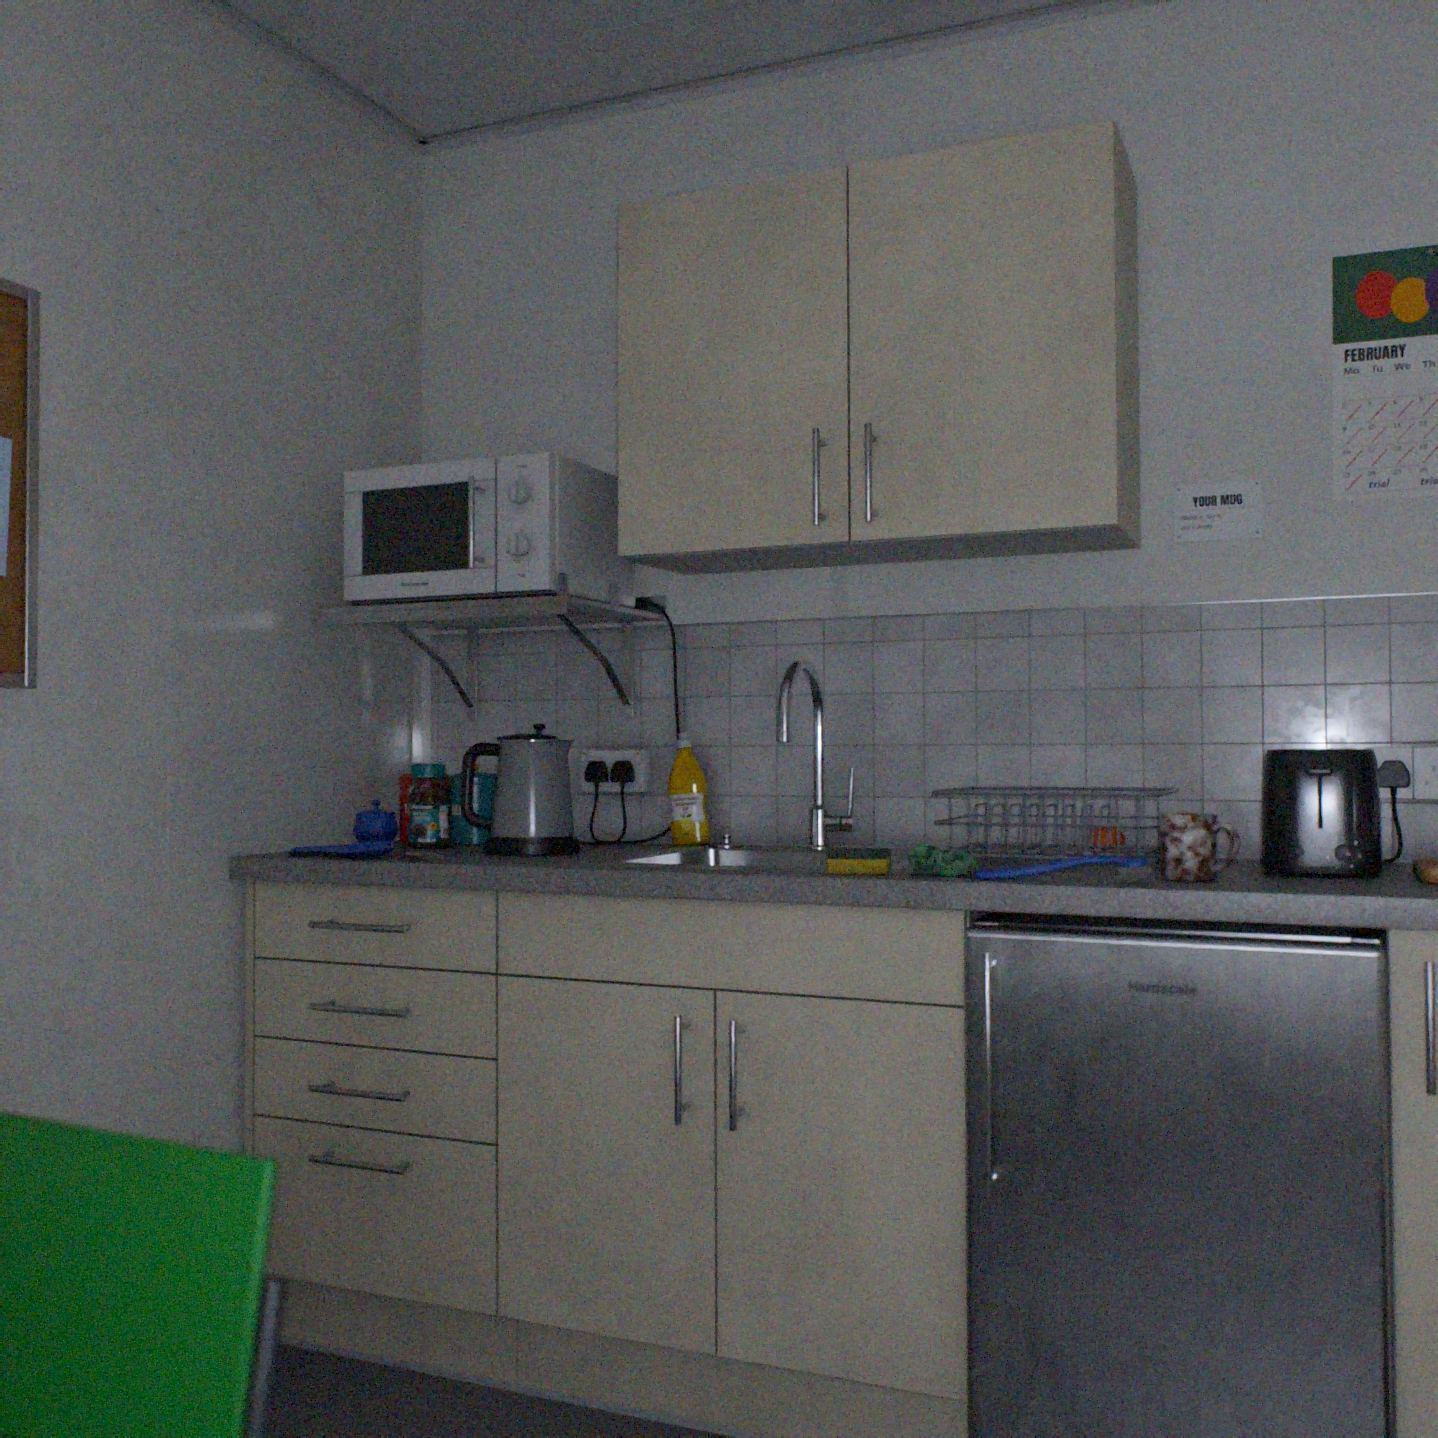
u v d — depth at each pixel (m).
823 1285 2.147
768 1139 2.188
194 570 2.529
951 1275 2.069
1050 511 2.306
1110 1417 1.937
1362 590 2.400
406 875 2.419
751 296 2.525
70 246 2.287
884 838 2.717
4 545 2.144
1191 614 2.501
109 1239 1.111
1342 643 2.402
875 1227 2.116
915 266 2.405
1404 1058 1.838
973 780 2.650
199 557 2.541
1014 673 2.624
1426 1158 1.825
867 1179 2.123
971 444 2.360
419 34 2.708
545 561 2.573
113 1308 1.095
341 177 2.924
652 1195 2.265
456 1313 2.484
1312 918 1.848
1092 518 2.278
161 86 2.472
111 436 2.359
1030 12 2.625
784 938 2.184
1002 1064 2.006
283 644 2.743
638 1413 2.336
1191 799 2.494
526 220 3.077
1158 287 2.543
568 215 3.035
